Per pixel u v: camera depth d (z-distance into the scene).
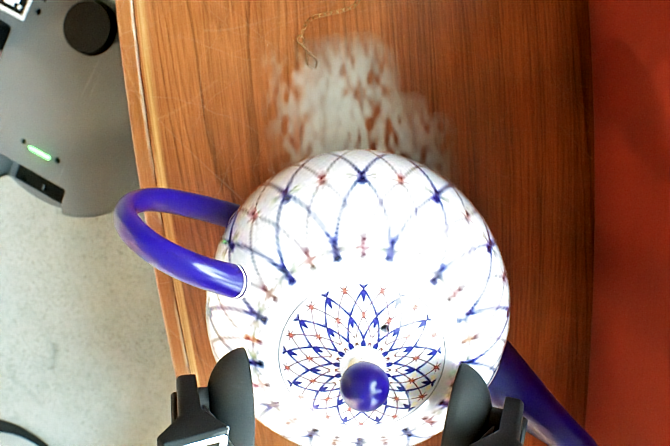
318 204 0.185
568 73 0.289
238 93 0.291
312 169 0.203
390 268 0.176
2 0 0.630
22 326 0.914
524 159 0.301
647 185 0.245
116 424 0.964
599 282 0.310
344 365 0.175
